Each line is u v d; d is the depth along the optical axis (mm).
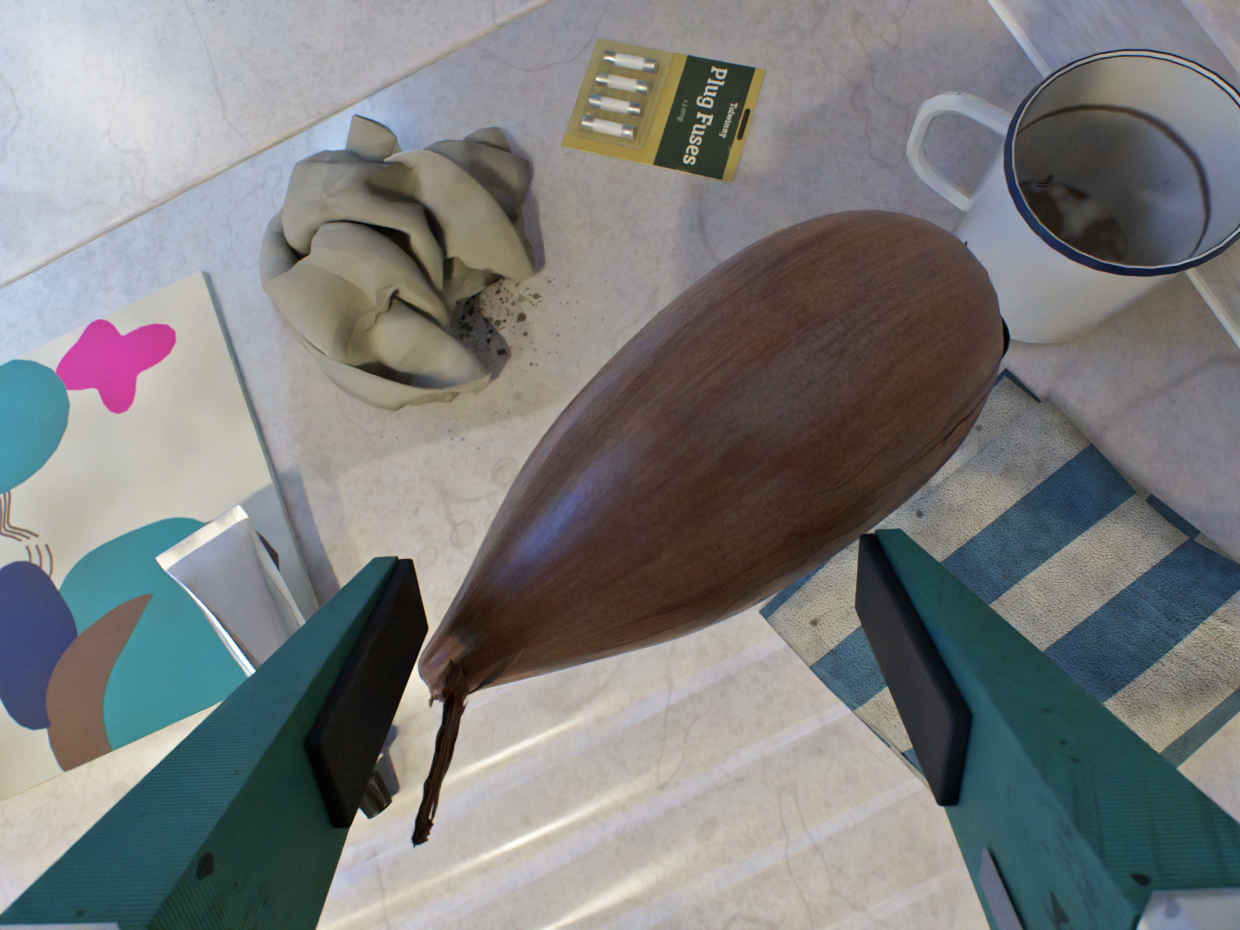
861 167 348
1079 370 321
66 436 365
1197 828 51
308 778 72
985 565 302
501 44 382
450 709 93
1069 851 53
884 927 291
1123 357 320
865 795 301
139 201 389
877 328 88
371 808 308
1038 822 57
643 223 355
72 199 394
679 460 90
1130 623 281
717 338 92
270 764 66
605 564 93
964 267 95
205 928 55
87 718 338
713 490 90
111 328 373
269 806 65
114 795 335
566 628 97
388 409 329
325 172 317
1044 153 313
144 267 382
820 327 88
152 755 336
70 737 337
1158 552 292
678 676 317
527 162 359
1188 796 53
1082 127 296
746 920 297
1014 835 61
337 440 353
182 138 393
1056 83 265
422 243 314
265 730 68
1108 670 274
